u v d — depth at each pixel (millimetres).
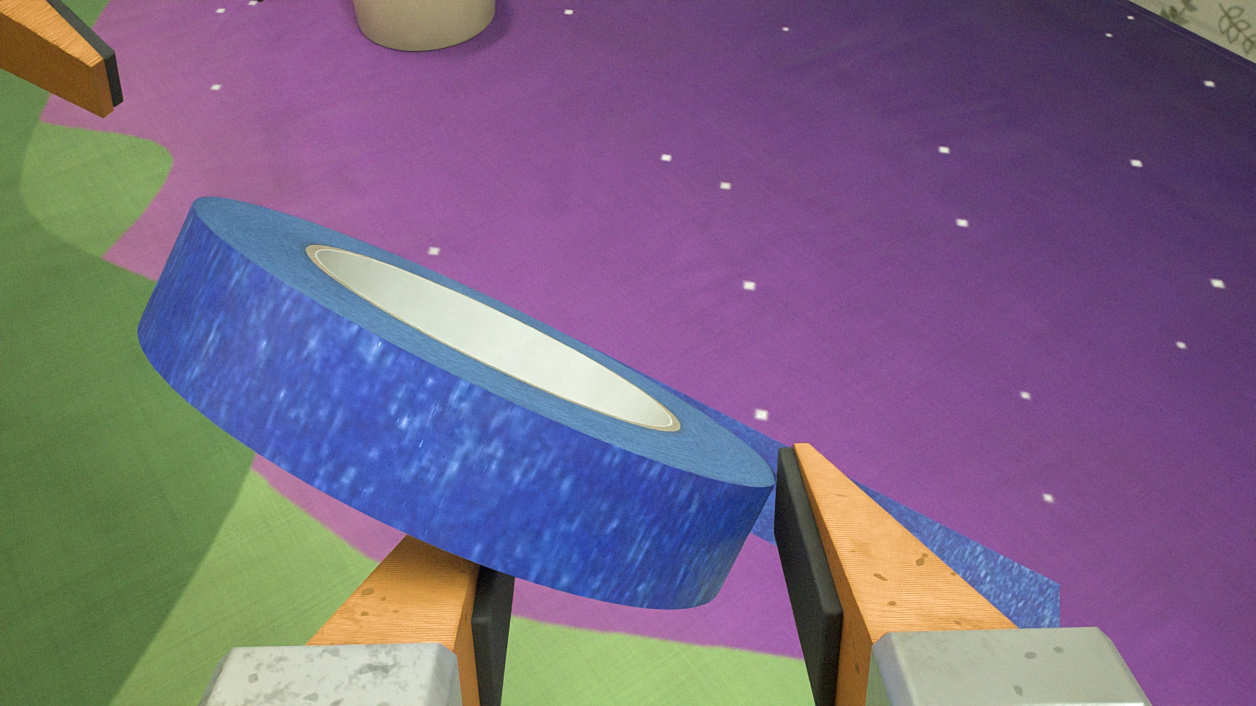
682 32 740
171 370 110
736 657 429
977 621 98
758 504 125
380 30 727
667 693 420
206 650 437
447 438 100
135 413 523
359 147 662
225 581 459
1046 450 494
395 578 108
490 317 164
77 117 691
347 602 104
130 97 704
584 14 759
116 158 660
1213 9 705
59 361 547
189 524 479
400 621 101
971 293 563
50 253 603
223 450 506
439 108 687
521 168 643
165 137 674
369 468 100
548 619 443
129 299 576
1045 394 516
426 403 100
